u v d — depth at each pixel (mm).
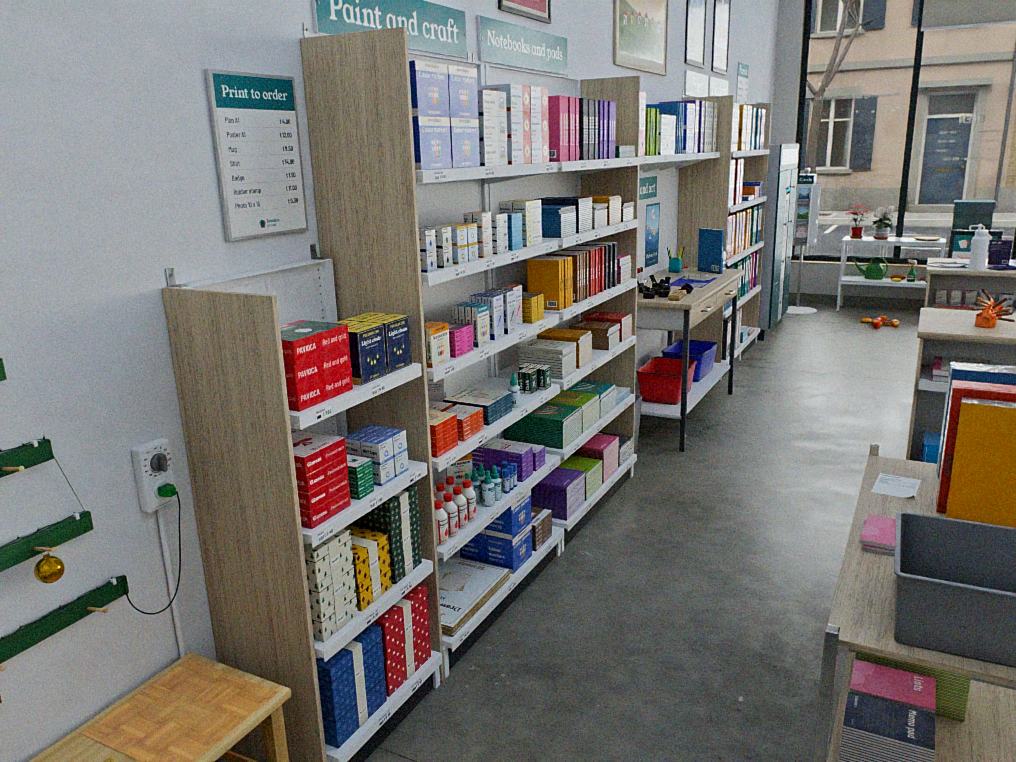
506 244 2851
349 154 2368
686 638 2959
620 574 3415
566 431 3528
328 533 2100
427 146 2351
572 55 4029
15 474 1733
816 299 9034
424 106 2317
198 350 2007
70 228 1784
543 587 3330
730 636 2964
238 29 2142
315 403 2032
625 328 4082
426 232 2394
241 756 2037
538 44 3657
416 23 2818
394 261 2392
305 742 2218
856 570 1764
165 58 1954
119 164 1874
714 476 4399
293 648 2137
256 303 1873
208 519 2161
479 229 2692
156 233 1983
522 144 2879
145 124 1924
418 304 2392
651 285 5101
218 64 2096
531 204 2993
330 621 2186
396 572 2450
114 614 1992
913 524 1691
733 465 4543
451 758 2404
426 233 2394
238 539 2125
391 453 2354
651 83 5133
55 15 1705
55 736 1884
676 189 5867
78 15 1749
